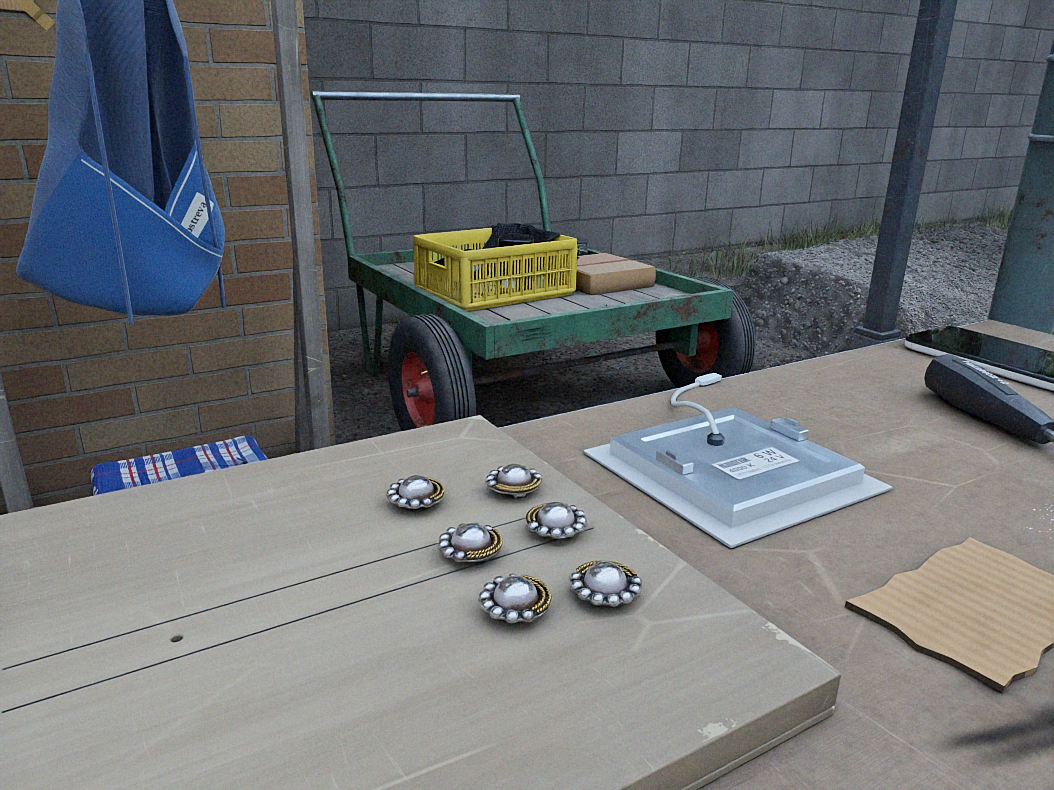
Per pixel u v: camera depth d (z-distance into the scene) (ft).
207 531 1.130
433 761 0.750
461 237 8.021
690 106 12.724
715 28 12.493
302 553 1.081
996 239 12.386
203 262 4.915
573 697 0.833
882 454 1.552
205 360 6.326
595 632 0.933
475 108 10.839
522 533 1.139
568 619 0.956
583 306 7.500
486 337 6.349
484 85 10.801
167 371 6.202
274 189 6.185
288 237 6.358
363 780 0.728
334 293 10.634
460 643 0.911
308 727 0.788
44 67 5.193
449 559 1.073
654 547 1.110
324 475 1.299
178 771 0.734
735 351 7.904
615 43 11.648
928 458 1.538
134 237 4.728
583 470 1.464
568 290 7.806
